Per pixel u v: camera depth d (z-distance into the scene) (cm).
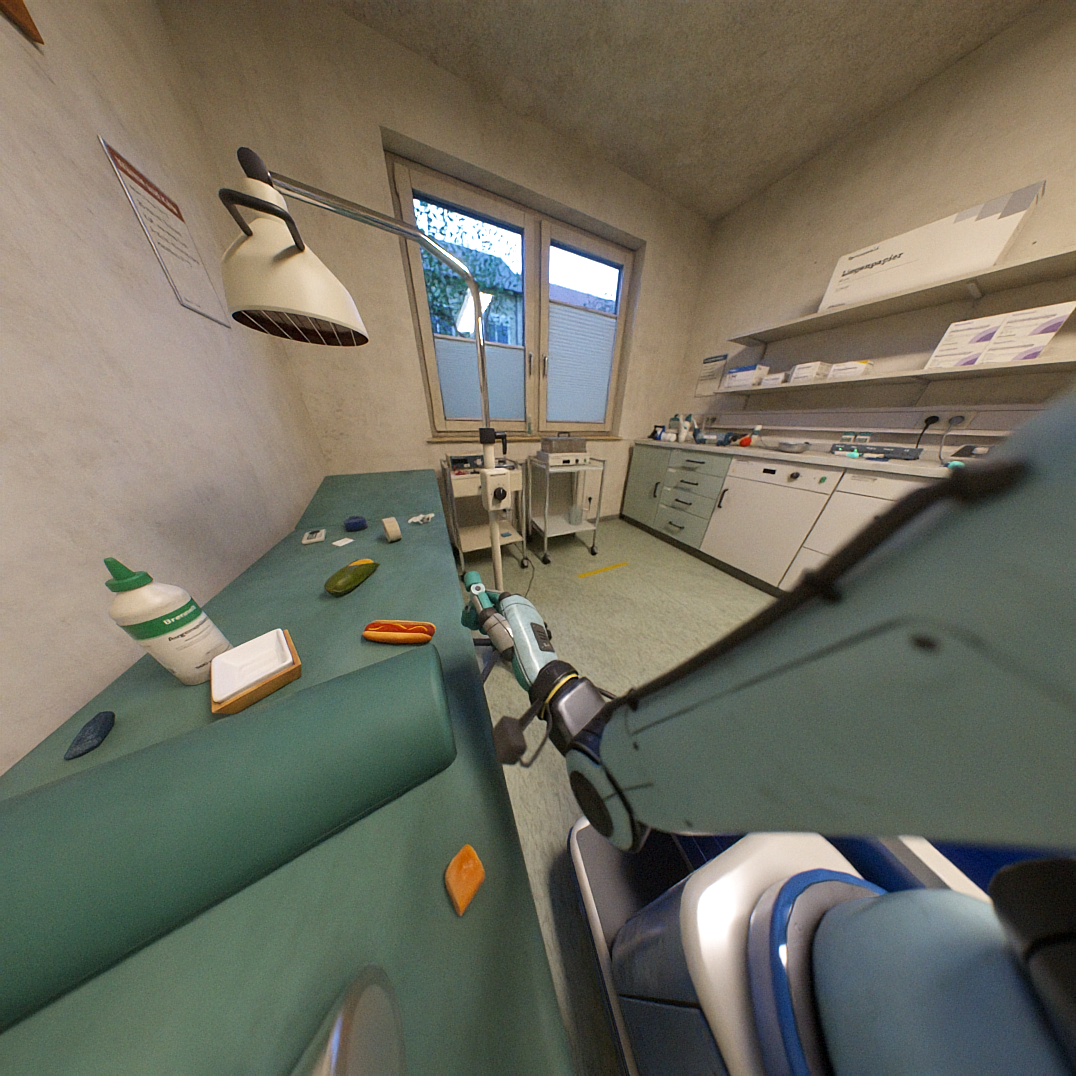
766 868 22.8
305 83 95.1
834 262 139.9
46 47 47.9
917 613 6.1
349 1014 14.4
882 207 122.6
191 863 19.6
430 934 20.1
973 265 94.5
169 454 58.9
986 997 11.1
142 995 17.5
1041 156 90.1
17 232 40.3
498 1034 16.7
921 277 104.7
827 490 123.5
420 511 116.6
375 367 141.1
